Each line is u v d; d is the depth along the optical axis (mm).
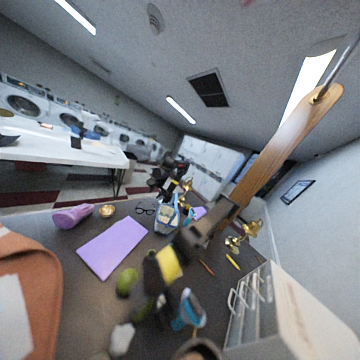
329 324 253
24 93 1998
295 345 190
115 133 3342
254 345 225
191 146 3704
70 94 2831
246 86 1056
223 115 1896
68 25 1364
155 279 178
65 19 1278
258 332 237
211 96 1487
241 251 666
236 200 694
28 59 2226
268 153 572
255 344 223
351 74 631
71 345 209
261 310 280
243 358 240
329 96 427
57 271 277
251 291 383
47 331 210
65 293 260
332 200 728
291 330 209
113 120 3522
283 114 1206
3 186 1144
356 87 680
